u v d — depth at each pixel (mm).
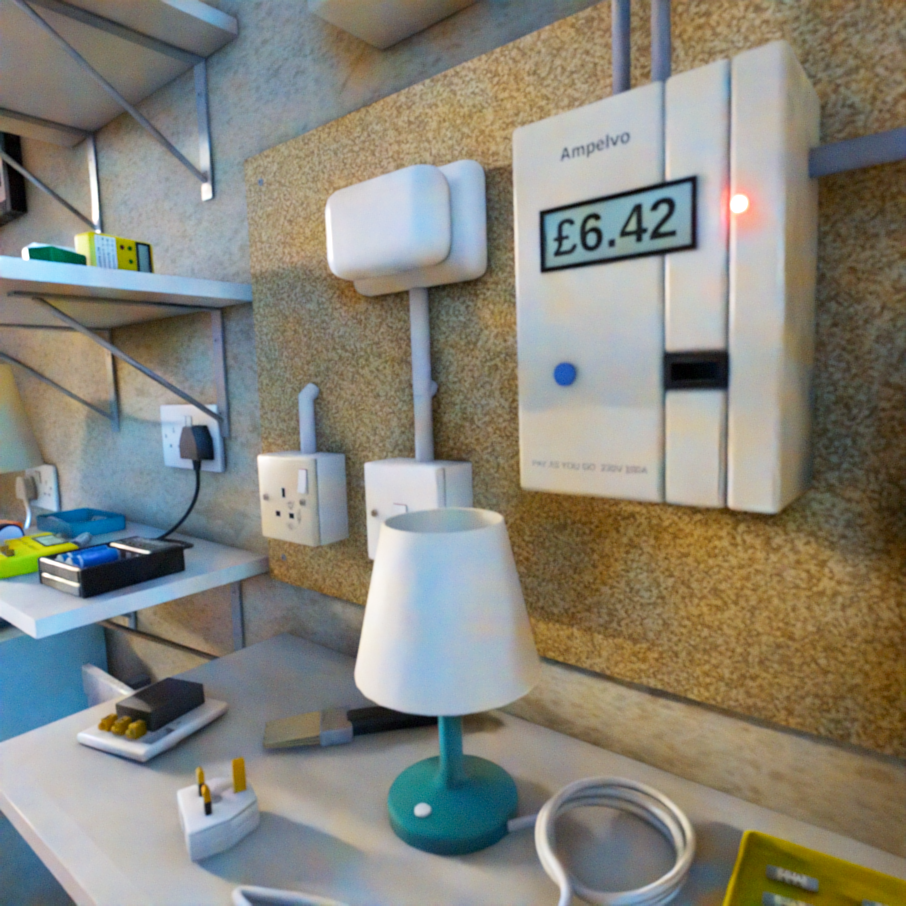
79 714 574
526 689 383
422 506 508
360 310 595
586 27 429
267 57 673
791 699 388
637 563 443
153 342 892
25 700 990
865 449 351
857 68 337
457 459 538
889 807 376
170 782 469
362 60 587
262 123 690
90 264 664
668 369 330
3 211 1145
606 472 359
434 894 358
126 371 954
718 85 303
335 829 413
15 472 1322
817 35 347
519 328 387
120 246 687
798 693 385
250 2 683
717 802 427
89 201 978
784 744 410
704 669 421
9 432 998
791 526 379
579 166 352
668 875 344
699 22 384
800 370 330
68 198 1025
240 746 514
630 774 460
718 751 438
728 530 402
